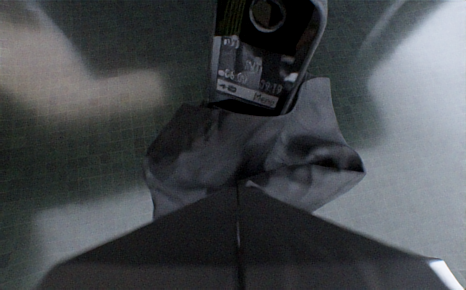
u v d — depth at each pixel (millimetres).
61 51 252
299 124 206
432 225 223
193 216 59
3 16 259
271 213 61
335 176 152
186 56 261
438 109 266
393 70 278
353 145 243
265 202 76
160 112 238
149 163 172
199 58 261
